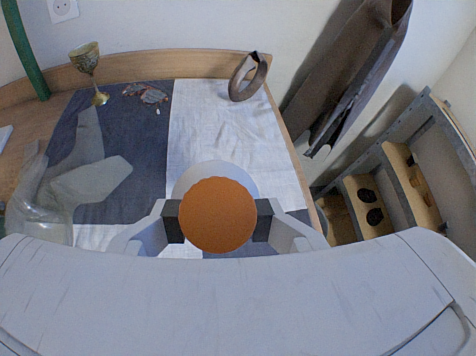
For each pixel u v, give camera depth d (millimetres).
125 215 261
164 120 370
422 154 688
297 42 430
